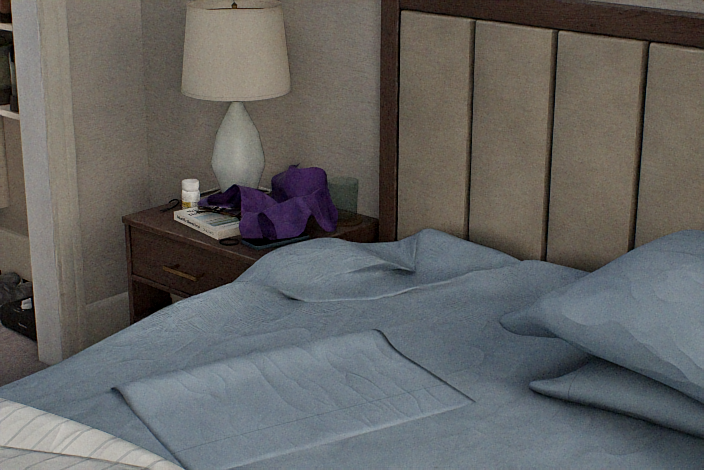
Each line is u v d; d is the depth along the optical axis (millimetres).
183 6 3558
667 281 2059
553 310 2156
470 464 2020
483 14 2789
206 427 2134
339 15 3172
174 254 3121
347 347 2428
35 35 3450
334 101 3252
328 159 3315
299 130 3362
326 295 2724
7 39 4185
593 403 2170
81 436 1867
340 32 3183
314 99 3298
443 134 2921
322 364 2374
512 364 2390
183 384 2267
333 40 3205
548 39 2680
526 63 2722
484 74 2806
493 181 2855
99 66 3619
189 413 2184
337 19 3180
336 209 3059
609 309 2074
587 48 2611
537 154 2764
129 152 3768
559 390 2195
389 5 2956
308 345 2412
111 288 3828
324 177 3163
